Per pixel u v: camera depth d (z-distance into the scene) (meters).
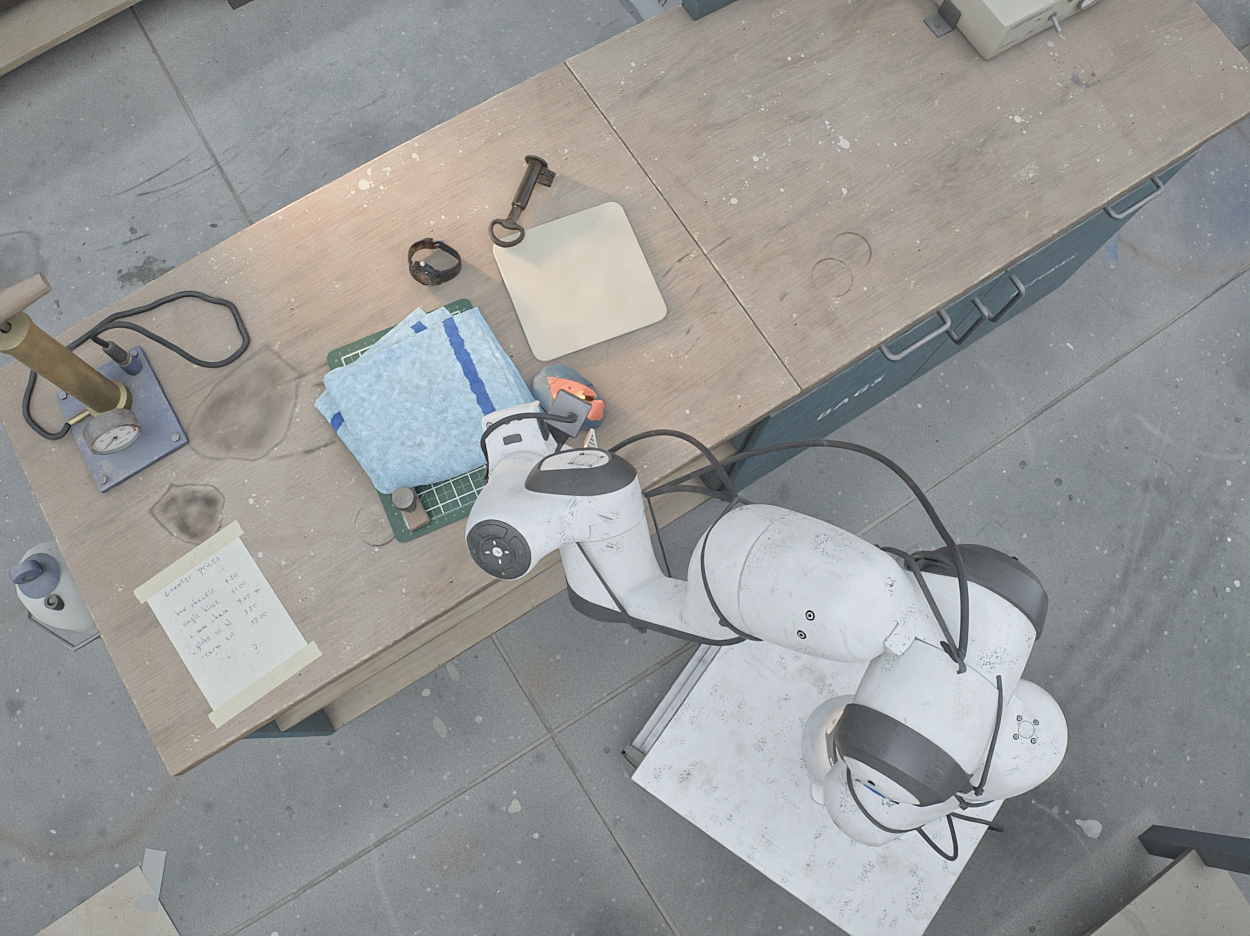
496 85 2.540
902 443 2.322
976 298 1.718
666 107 1.504
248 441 1.344
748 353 1.403
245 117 2.494
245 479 1.331
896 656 0.748
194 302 1.396
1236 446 2.351
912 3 1.575
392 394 1.334
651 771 1.362
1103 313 2.431
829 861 1.337
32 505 2.212
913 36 1.558
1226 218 2.520
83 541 1.301
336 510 1.324
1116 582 2.251
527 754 2.111
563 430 1.117
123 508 1.314
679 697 2.008
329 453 1.345
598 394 1.340
